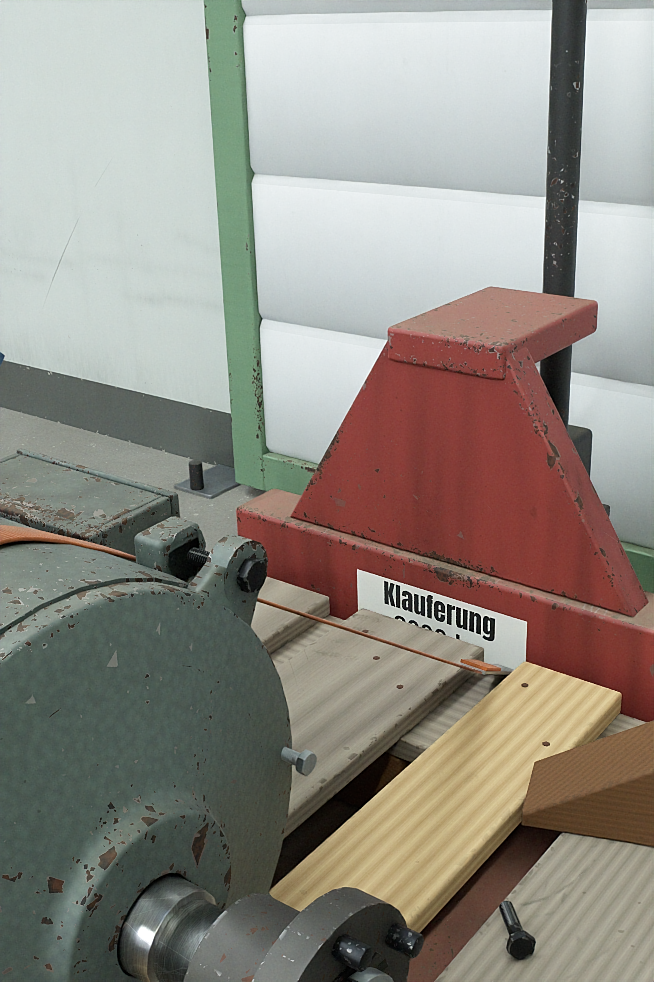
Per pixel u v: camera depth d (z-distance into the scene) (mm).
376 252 1558
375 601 1239
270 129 1597
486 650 1168
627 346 1382
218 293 1847
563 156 1182
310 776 959
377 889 835
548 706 1039
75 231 2004
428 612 1199
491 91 1380
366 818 908
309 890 837
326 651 1139
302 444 1754
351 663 1117
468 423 1104
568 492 1062
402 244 1528
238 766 629
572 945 779
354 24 1463
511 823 912
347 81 1497
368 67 1471
